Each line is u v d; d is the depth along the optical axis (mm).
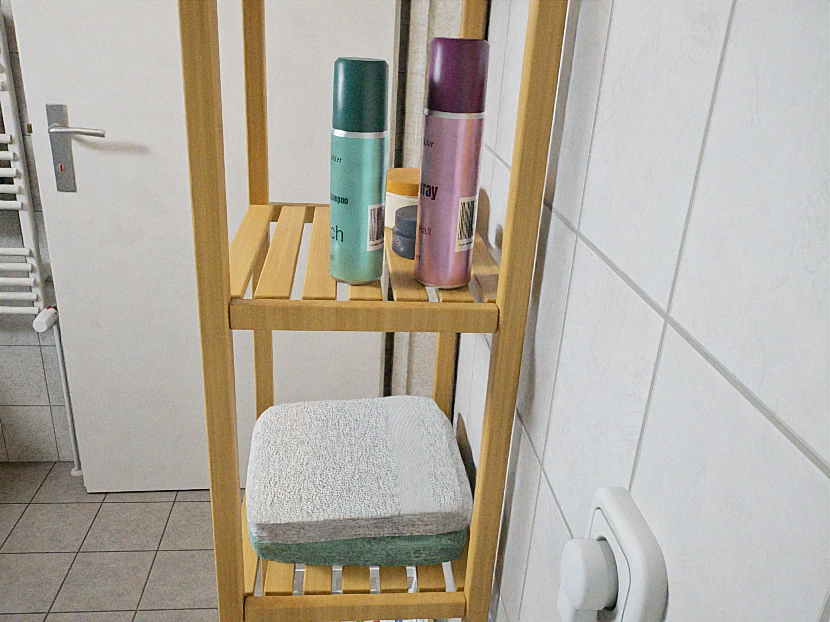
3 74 1664
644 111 390
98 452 1978
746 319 289
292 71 1646
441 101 569
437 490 769
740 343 293
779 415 266
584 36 489
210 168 525
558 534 527
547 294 566
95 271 1774
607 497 399
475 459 848
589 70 478
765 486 274
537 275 595
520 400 644
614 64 434
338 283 1867
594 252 463
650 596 352
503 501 703
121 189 1703
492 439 643
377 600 719
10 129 1714
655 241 373
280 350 1923
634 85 404
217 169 526
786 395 262
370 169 588
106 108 1628
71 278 1774
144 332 1854
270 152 1712
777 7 272
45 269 1926
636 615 358
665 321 360
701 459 322
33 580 1722
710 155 319
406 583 742
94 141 1653
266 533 729
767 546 272
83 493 2034
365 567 760
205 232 544
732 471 297
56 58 1574
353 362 1965
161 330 1858
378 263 630
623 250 415
